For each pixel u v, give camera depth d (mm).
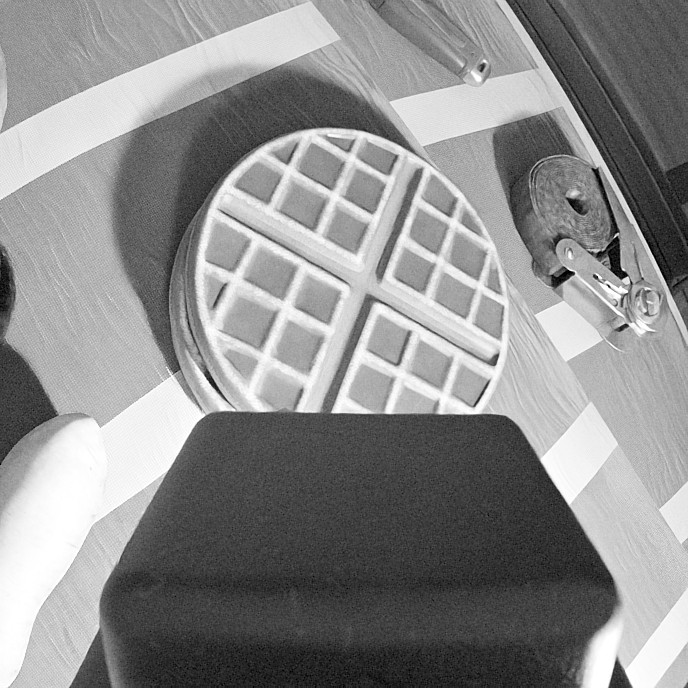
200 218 347
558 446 443
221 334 334
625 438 471
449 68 480
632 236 462
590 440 455
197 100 402
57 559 279
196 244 340
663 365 505
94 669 62
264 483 54
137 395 350
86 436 296
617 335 475
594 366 474
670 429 492
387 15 467
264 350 340
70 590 312
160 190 380
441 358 380
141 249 368
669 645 441
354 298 371
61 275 348
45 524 275
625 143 770
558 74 806
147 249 370
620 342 474
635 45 790
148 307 363
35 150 356
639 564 447
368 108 448
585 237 457
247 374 334
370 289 376
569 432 449
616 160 791
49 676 296
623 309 447
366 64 461
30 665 294
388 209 391
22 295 337
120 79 386
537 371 450
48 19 376
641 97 761
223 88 411
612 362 482
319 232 367
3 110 300
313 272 361
